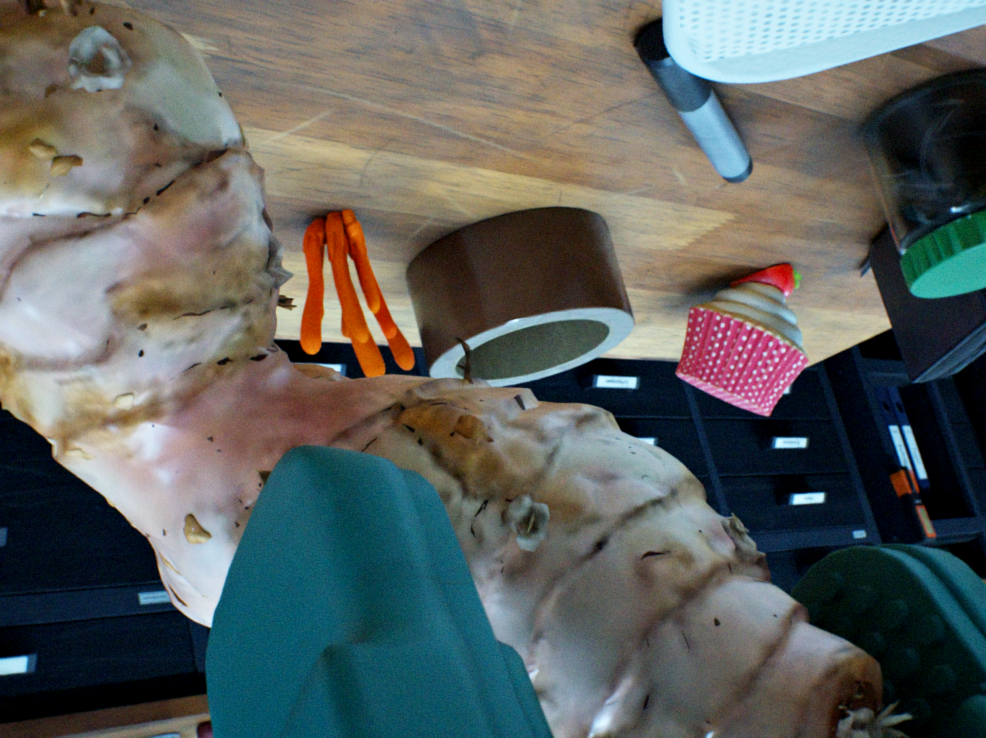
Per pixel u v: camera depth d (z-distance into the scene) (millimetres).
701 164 629
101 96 131
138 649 2127
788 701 123
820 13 284
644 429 3136
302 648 106
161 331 130
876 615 139
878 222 761
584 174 608
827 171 673
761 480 3362
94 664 2071
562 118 553
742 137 612
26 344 130
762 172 655
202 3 424
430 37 473
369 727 89
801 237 753
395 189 577
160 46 139
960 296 698
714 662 124
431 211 606
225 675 119
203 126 137
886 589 139
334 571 104
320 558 106
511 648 103
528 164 585
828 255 793
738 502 3269
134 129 132
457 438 131
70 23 133
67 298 128
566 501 129
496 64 501
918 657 133
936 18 299
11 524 2065
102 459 134
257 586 116
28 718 1976
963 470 4040
